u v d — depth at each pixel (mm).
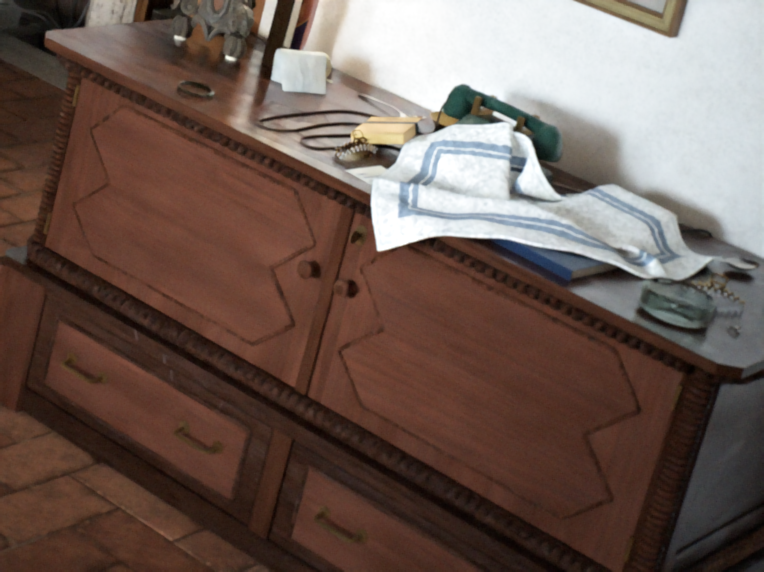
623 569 3391
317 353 3747
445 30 4132
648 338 3271
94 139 4045
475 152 3724
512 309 3478
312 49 4343
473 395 3541
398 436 3650
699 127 3805
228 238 3852
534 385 3463
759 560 3653
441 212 3551
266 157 3740
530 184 3672
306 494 3751
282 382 3804
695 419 3295
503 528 3500
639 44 3867
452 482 3578
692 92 3808
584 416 3409
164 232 3950
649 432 3340
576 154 3969
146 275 3988
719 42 3767
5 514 3822
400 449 3651
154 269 3974
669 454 3326
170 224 3939
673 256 3614
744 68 3741
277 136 3772
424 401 3605
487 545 3508
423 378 3603
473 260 3476
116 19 6203
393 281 3626
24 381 4184
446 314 3562
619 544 3391
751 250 3762
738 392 3393
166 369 3944
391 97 4179
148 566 3761
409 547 3617
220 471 3874
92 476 4029
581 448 3417
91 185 4064
